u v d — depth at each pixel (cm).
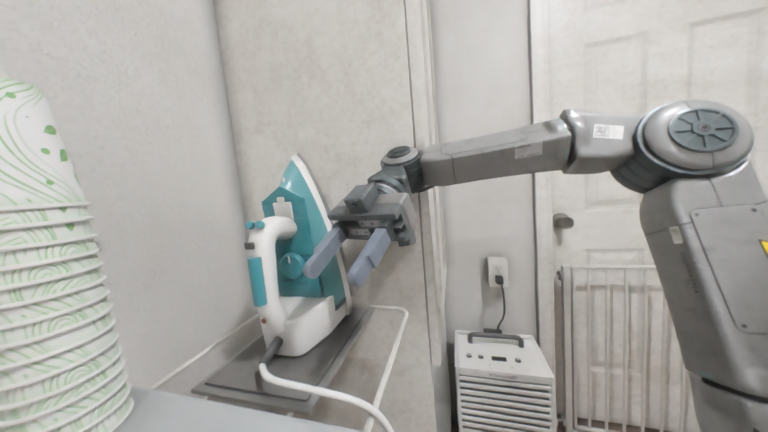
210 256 50.8
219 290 52.3
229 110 57.3
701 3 84.3
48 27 31.7
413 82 45.6
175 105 46.0
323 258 30.0
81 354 22.4
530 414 78.9
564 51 96.2
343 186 51.6
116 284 36.6
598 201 99.3
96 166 35.3
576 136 32.1
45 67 31.3
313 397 27.6
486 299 105.1
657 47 88.7
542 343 99.5
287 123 53.4
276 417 24.1
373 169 49.4
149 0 42.9
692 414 99.1
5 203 19.3
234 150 57.9
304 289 38.5
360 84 48.1
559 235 104.2
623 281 100.1
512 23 90.8
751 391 21.8
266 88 53.7
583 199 100.3
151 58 42.7
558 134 32.5
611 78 93.3
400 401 54.1
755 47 82.6
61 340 21.4
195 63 50.1
